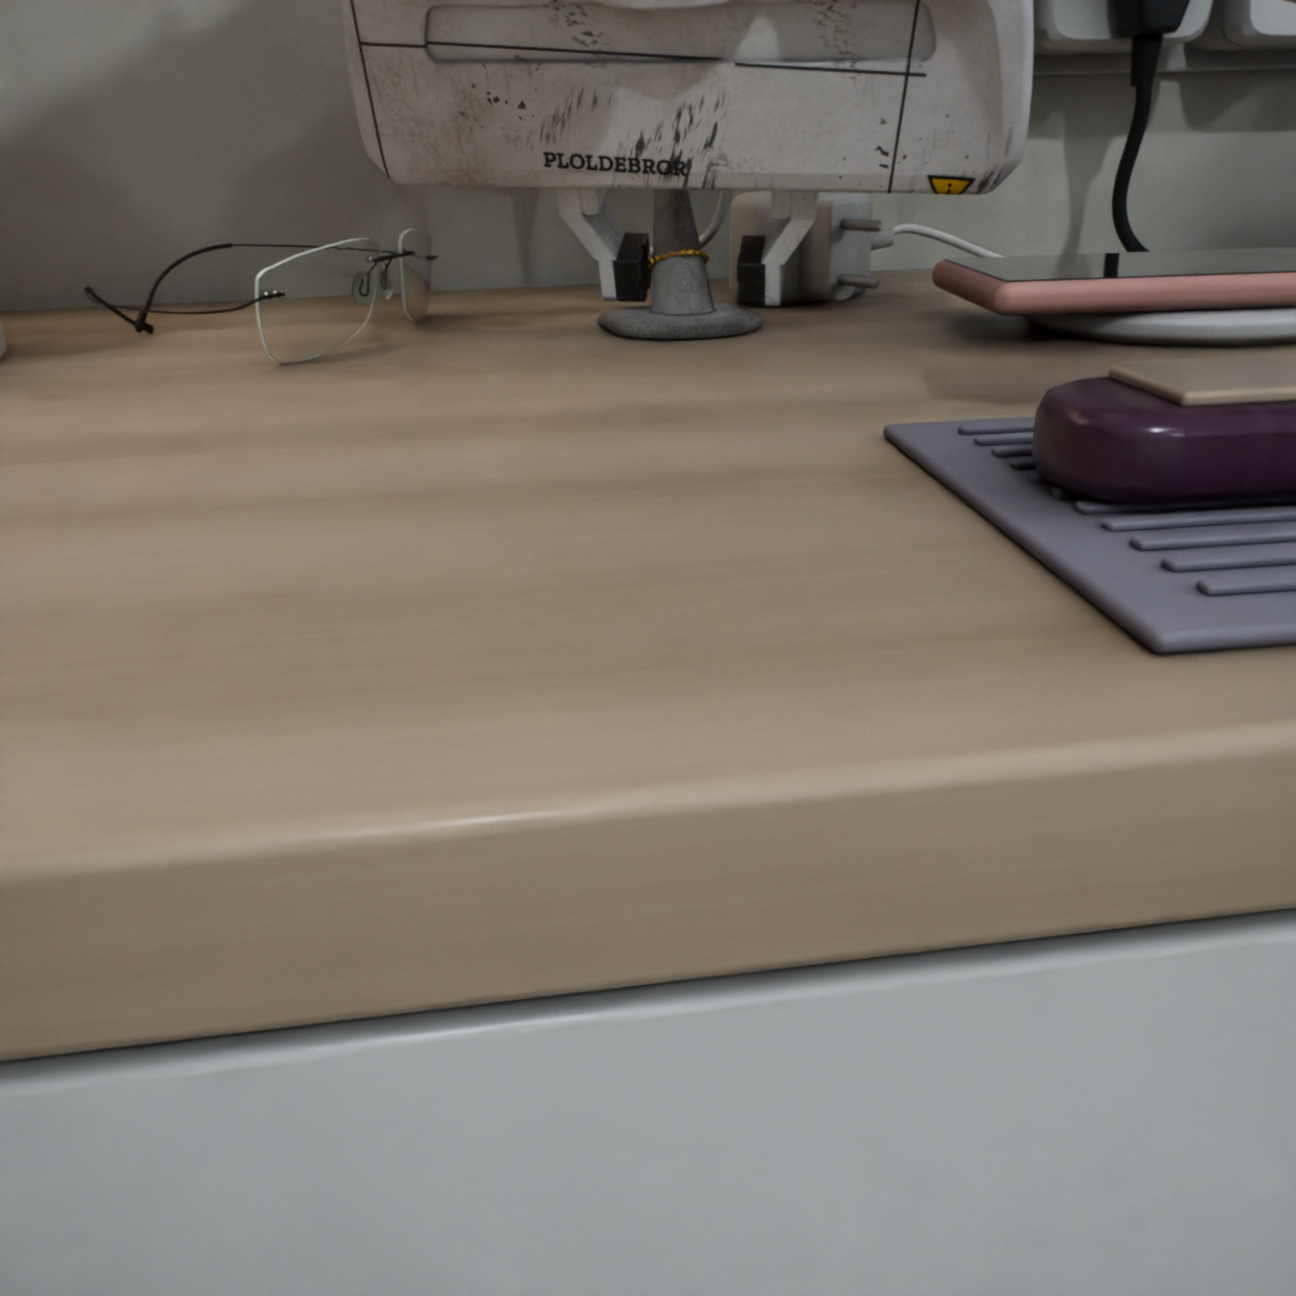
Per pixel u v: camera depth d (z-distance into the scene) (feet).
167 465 0.795
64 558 0.617
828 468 0.738
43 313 1.591
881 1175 0.479
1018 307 1.085
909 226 1.541
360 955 0.386
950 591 0.536
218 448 0.836
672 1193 0.466
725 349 1.162
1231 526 0.579
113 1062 0.407
